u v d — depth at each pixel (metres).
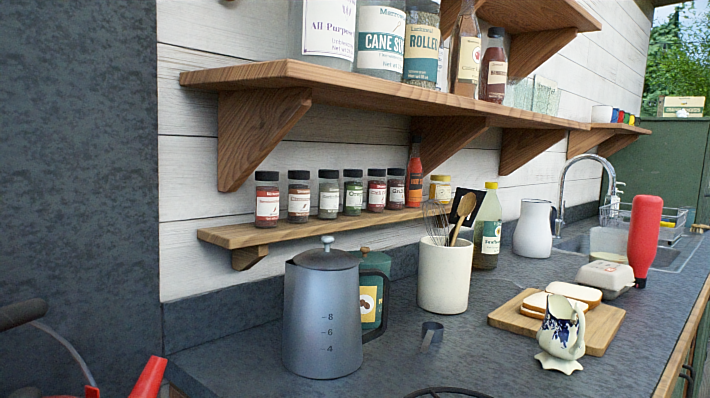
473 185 1.520
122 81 0.652
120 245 0.678
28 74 0.569
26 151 0.577
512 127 1.560
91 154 0.633
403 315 0.976
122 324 0.695
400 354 0.795
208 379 0.683
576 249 1.987
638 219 1.235
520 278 1.298
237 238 0.720
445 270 0.975
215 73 0.648
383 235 1.181
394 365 0.754
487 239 1.353
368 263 0.875
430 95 0.781
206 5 0.742
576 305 0.733
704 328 1.992
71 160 0.616
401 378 0.714
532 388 0.703
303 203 0.853
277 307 0.918
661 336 0.931
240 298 0.847
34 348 0.611
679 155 2.481
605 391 0.705
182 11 0.714
